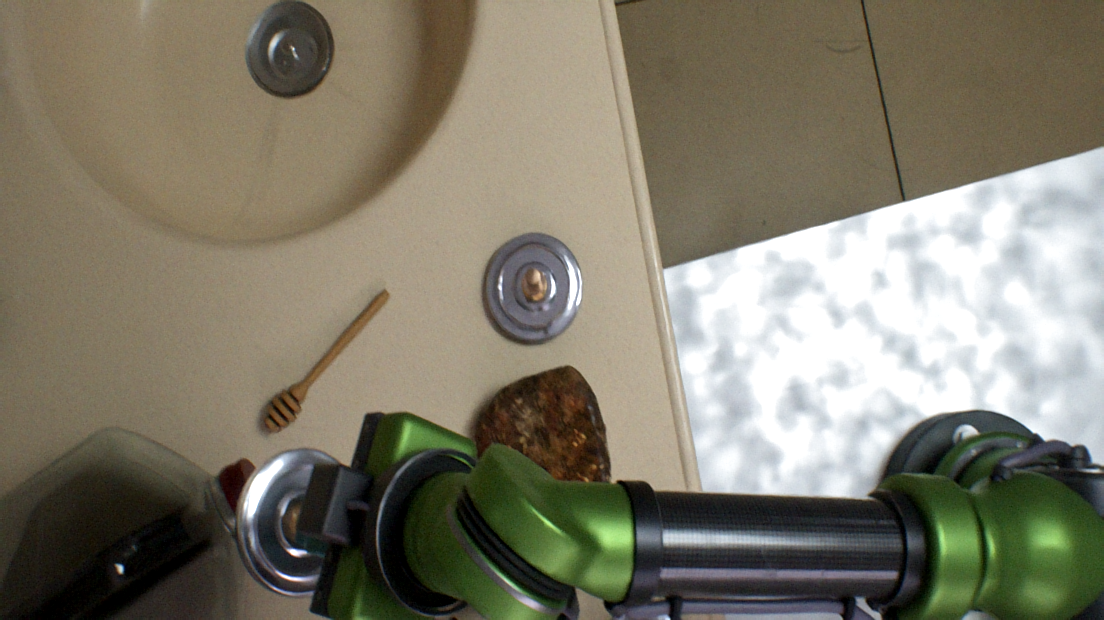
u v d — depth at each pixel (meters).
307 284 0.859
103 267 0.861
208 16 1.051
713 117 1.782
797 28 1.800
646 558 0.420
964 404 1.036
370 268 0.861
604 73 0.881
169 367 0.851
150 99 1.035
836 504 0.459
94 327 0.855
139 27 1.040
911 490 0.469
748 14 1.803
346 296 0.858
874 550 0.451
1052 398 1.037
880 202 1.766
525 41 0.884
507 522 0.400
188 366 0.851
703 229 1.759
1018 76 1.792
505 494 0.402
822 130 1.780
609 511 0.423
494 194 0.869
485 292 0.859
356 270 0.861
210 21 1.050
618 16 1.802
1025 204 1.059
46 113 0.892
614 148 0.873
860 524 0.454
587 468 0.787
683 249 1.755
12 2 0.894
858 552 0.449
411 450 0.510
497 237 0.864
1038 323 1.045
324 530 0.490
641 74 1.790
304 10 1.052
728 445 1.031
